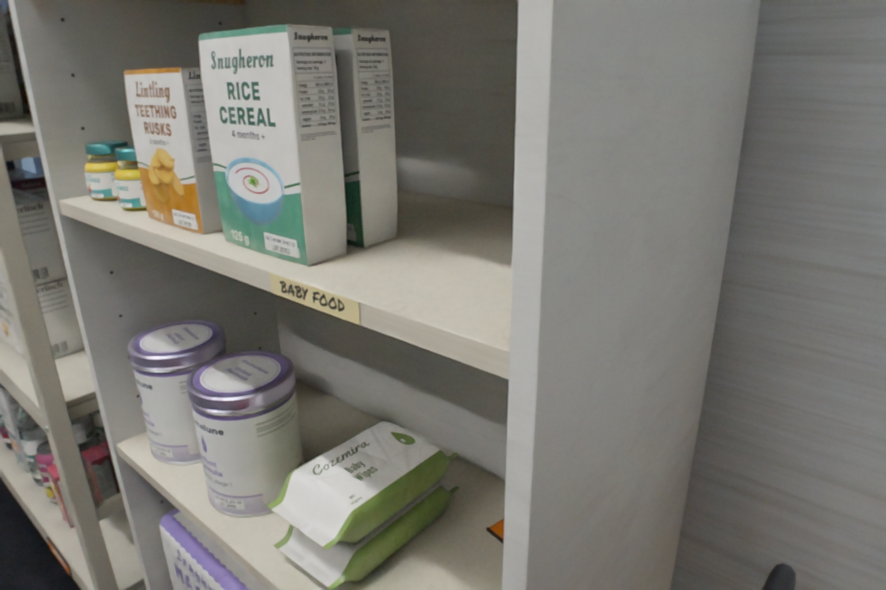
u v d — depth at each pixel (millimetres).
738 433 603
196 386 696
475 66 644
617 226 351
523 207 292
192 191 556
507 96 628
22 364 1006
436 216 624
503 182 662
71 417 901
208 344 802
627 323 396
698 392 578
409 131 730
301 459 768
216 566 832
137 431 895
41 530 1195
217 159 512
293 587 626
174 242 559
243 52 448
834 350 524
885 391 506
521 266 303
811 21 469
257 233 503
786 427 570
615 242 354
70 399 896
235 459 697
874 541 543
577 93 285
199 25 834
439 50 668
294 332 1023
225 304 965
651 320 430
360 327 899
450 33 653
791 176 510
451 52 659
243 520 722
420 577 637
